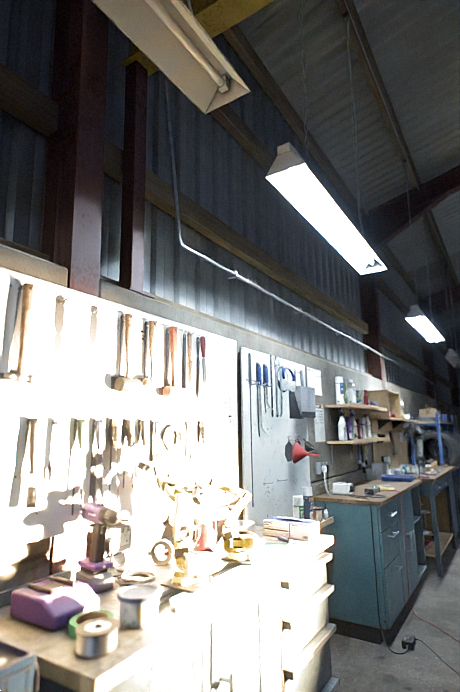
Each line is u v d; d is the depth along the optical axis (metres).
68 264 1.761
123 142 2.299
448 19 3.802
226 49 3.411
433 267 8.866
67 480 1.489
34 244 1.757
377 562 2.999
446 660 2.734
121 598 1.137
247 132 3.336
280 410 2.920
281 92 4.027
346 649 2.869
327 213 2.429
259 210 3.540
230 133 3.243
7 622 1.184
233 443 2.387
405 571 3.442
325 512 3.047
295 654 1.700
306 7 3.410
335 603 3.105
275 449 2.796
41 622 1.136
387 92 4.363
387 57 4.032
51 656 0.999
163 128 2.571
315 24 3.595
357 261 3.101
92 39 1.881
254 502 2.504
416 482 4.134
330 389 3.891
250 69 3.649
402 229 5.770
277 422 2.862
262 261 3.308
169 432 1.898
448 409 10.870
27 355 1.416
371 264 3.185
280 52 3.763
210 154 2.989
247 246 3.130
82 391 1.581
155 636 1.083
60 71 1.956
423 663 2.699
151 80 2.563
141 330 1.875
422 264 8.675
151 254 2.381
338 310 4.749
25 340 1.367
